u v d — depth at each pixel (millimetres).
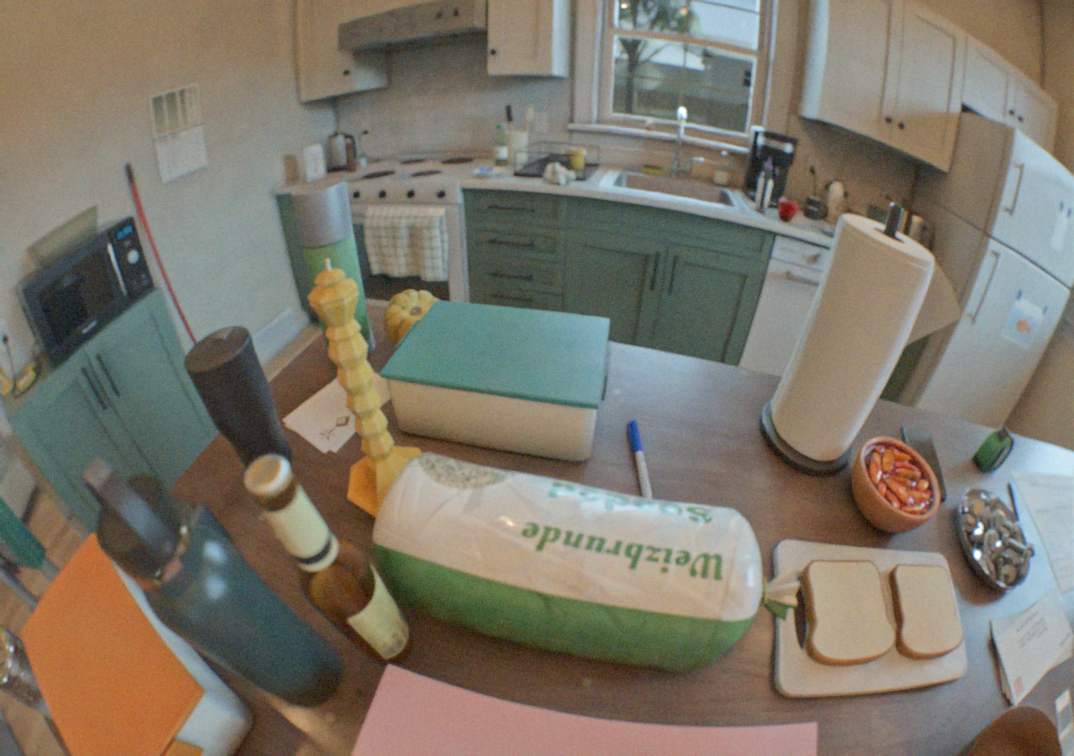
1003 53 722
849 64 1103
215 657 163
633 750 197
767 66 1511
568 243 1725
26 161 477
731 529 273
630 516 286
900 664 247
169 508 142
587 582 253
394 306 590
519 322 542
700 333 1805
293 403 546
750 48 1488
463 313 558
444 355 482
